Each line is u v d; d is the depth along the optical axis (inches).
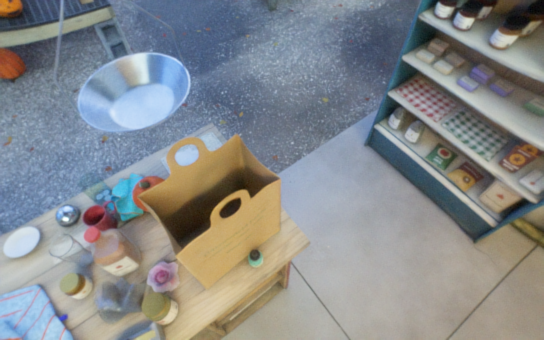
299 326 68.80
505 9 57.27
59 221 43.15
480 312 69.18
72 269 40.88
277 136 98.89
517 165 60.77
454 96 74.01
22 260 41.75
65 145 99.00
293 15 135.54
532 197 59.49
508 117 56.87
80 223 44.51
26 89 114.21
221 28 131.61
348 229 80.81
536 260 75.32
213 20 134.86
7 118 106.05
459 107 72.75
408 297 71.39
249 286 39.15
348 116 102.67
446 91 75.14
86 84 36.41
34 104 109.75
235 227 32.07
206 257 32.77
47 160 95.86
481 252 76.51
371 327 68.25
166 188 32.60
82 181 91.35
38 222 44.75
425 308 69.96
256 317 70.04
